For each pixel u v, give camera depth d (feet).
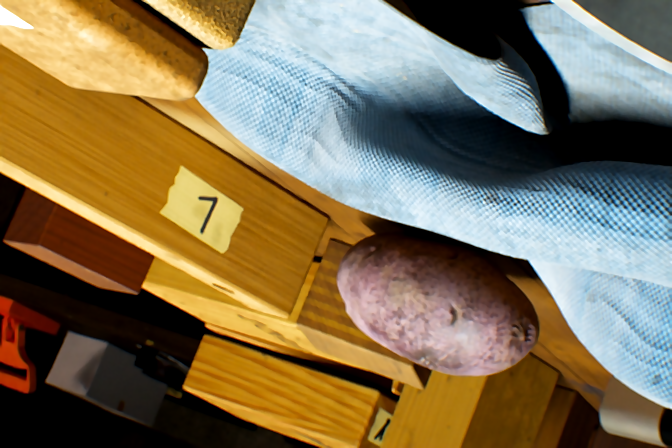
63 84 1.682
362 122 1.257
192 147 1.804
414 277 1.740
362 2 1.154
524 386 2.313
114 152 1.734
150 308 8.681
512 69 1.065
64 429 10.632
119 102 1.732
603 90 1.128
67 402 10.714
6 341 9.200
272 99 1.321
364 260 1.802
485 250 1.798
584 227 1.094
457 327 1.707
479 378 2.254
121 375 9.297
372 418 2.461
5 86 1.636
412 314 1.733
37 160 1.670
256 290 1.887
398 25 1.163
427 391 2.303
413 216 1.211
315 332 2.051
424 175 1.180
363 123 1.256
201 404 9.881
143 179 1.763
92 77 1.221
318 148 1.284
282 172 1.828
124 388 9.314
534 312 1.735
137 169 1.756
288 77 1.311
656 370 1.242
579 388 2.453
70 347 9.527
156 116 1.766
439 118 1.252
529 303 1.735
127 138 1.743
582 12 0.527
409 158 1.197
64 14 1.098
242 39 1.316
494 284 1.721
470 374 1.753
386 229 1.901
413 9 1.146
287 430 2.628
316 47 1.269
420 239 1.805
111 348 9.248
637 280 1.271
